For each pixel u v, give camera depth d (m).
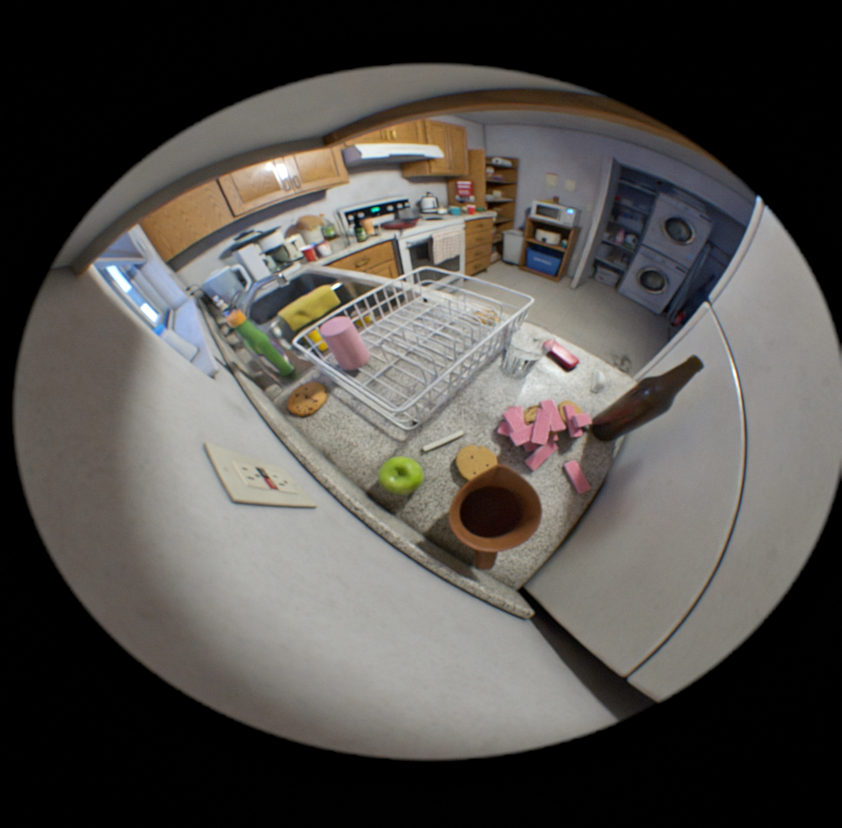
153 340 0.139
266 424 0.352
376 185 1.068
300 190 0.635
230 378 0.383
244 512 0.110
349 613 0.081
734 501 0.069
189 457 0.102
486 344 0.527
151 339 0.135
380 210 1.285
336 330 0.388
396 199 1.267
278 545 0.106
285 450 0.315
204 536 0.063
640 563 0.130
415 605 0.129
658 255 1.276
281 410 0.478
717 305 0.173
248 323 0.371
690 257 0.950
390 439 0.426
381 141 0.509
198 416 0.155
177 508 0.061
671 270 1.301
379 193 1.163
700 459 0.147
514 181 1.387
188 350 0.282
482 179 1.181
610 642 0.061
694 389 0.219
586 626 0.104
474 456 0.383
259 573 0.070
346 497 0.283
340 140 0.065
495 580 0.282
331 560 0.133
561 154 0.707
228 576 0.053
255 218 0.753
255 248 0.678
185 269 0.664
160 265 0.338
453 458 0.400
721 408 0.141
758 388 0.078
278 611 0.053
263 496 0.141
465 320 0.576
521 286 2.158
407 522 0.349
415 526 0.345
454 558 0.300
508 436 0.412
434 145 0.686
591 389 0.443
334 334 0.384
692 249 0.844
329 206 1.035
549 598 0.198
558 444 0.395
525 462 0.373
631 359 1.579
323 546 0.146
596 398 0.436
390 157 0.674
